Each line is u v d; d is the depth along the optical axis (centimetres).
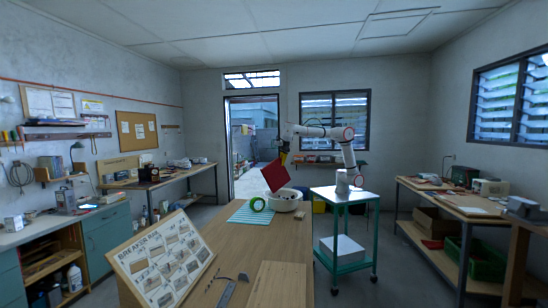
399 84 335.4
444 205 178.0
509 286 138.8
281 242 113.0
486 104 229.0
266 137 922.6
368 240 269.1
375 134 351.5
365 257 198.9
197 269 88.3
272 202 152.4
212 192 416.9
